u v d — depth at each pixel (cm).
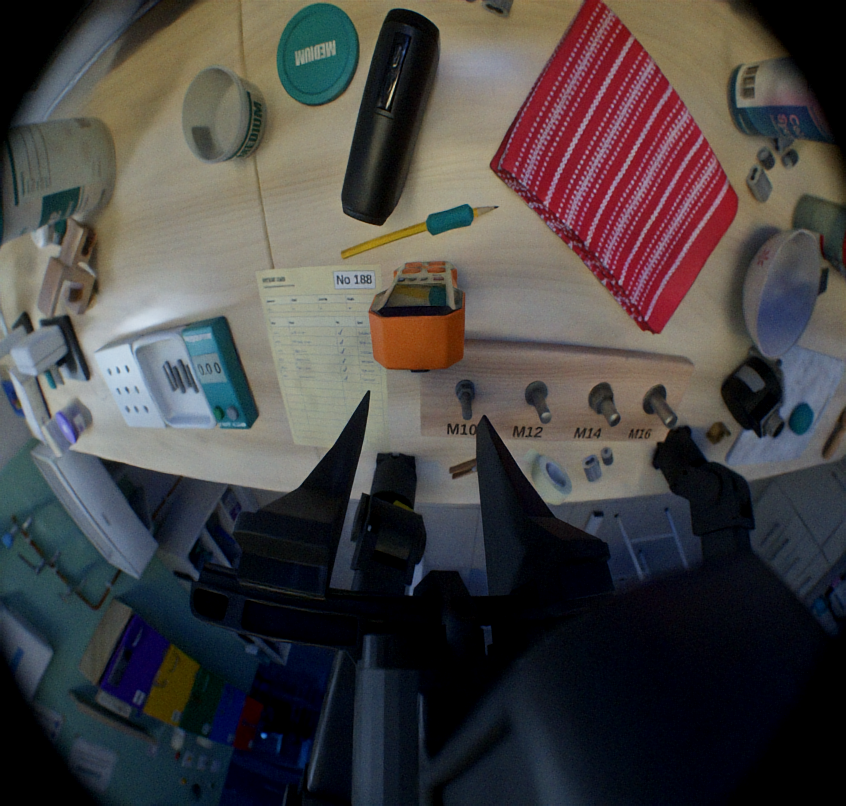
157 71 17.0
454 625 7.0
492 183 22.7
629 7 13.2
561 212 21.6
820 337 22.1
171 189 23.5
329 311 29.7
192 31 15.7
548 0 14.5
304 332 31.1
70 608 63.3
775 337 20.7
